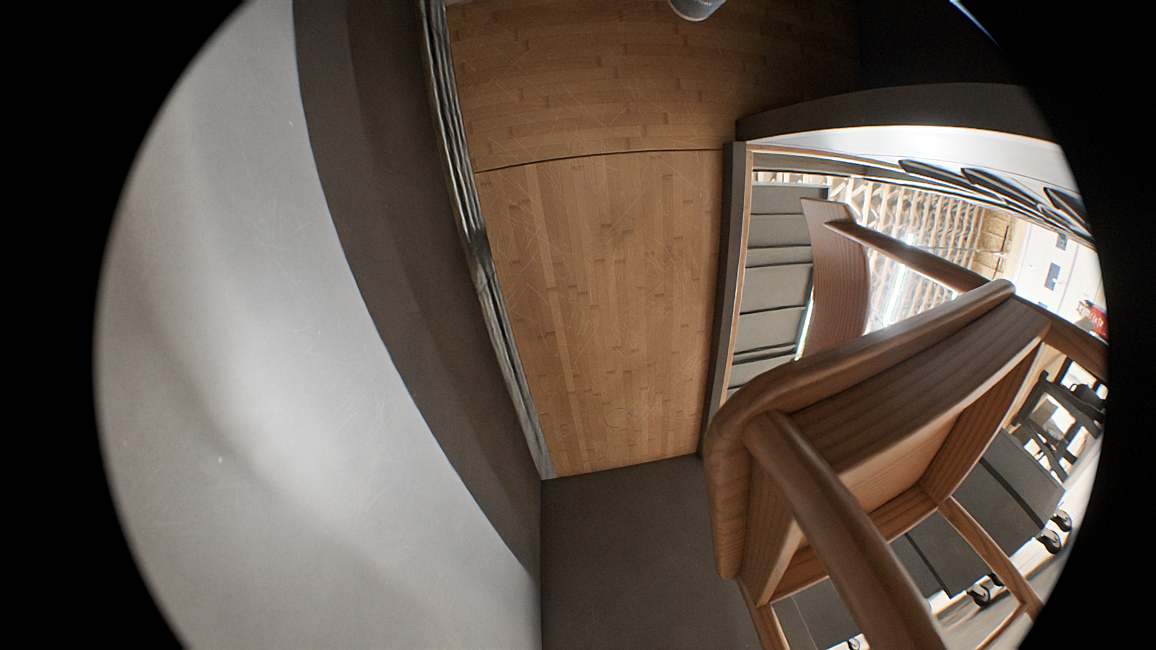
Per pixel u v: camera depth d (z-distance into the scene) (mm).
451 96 536
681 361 743
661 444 903
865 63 376
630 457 916
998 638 117
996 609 399
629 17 354
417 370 323
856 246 410
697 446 933
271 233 137
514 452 678
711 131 474
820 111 283
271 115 116
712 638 498
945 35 184
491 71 380
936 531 803
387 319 275
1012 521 477
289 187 148
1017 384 167
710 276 631
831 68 403
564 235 548
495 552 436
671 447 918
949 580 682
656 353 720
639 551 695
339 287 207
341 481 179
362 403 221
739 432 181
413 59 318
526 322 632
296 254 160
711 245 594
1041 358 1074
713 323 692
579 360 701
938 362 156
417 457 290
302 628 102
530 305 613
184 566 52
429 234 392
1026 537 404
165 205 59
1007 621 123
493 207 503
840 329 544
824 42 372
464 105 403
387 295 279
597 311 641
